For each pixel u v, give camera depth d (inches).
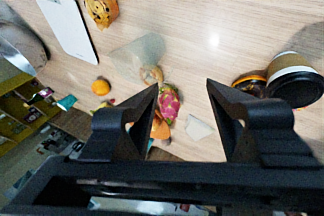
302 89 6.97
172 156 105.15
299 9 7.62
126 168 2.20
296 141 2.08
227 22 9.50
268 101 2.43
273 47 9.42
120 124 2.74
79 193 2.83
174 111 15.87
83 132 113.20
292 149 1.98
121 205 100.95
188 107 18.40
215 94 4.07
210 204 2.62
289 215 24.29
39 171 2.40
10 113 97.04
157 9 10.86
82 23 14.63
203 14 9.76
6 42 22.82
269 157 1.98
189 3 9.64
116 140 2.63
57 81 32.81
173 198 2.58
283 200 2.02
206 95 15.39
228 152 3.51
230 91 3.59
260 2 8.08
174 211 100.29
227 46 10.65
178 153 33.50
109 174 2.16
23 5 17.54
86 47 17.26
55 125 113.53
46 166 2.46
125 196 2.84
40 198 2.09
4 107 92.73
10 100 94.33
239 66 11.39
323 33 7.90
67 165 2.41
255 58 10.42
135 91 21.15
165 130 23.86
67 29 16.28
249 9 8.51
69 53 20.02
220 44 10.76
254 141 2.19
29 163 114.99
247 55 10.50
